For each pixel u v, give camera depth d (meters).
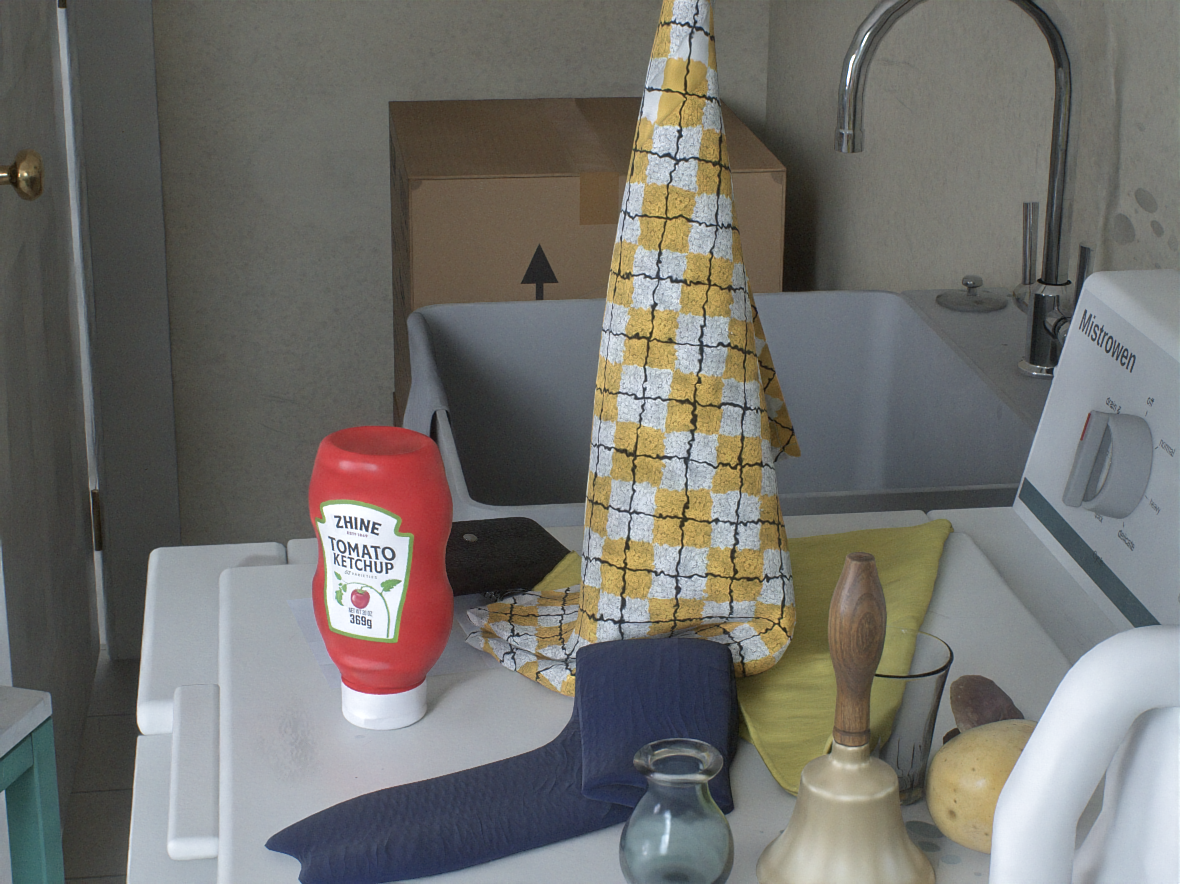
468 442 2.319
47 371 3.042
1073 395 1.542
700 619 1.258
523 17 3.339
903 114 2.720
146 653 1.375
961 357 2.134
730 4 3.377
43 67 3.058
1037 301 2.062
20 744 1.440
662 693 1.203
